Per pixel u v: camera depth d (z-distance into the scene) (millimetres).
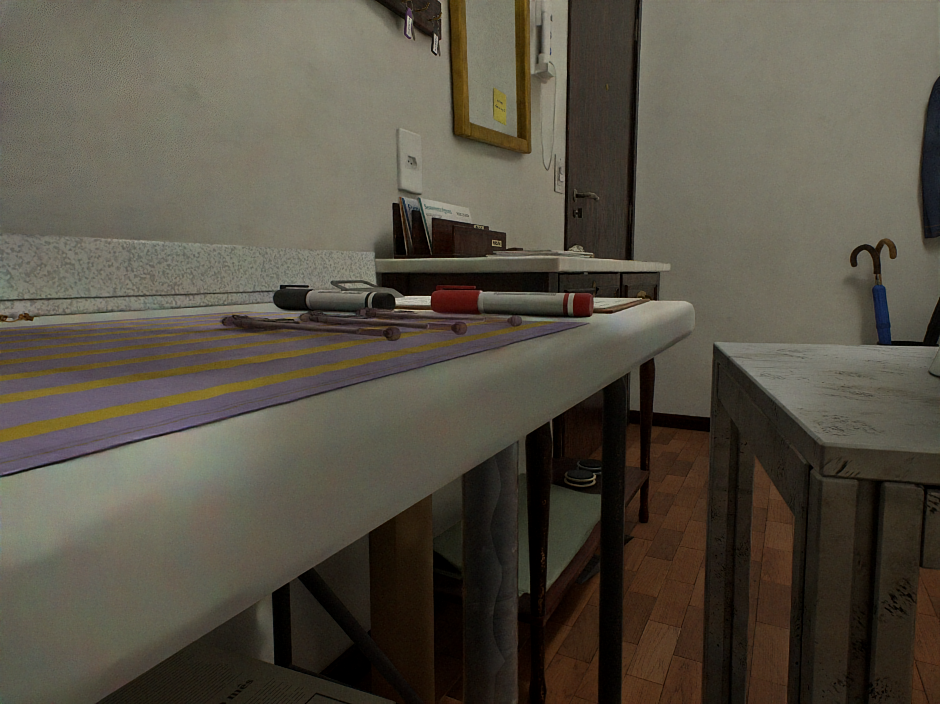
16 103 646
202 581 120
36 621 94
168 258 596
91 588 101
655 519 1959
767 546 1771
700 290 2983
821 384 419
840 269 2718
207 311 560
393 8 1187
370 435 167
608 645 667
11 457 113
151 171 777
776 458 373
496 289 1074
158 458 119
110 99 729
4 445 121
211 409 150
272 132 949
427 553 1044
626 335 425
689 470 2441
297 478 142
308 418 153
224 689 512
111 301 548
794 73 2717
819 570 285
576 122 2226
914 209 2581
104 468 112
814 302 2775
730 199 2881
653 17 2948
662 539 1813
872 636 284
